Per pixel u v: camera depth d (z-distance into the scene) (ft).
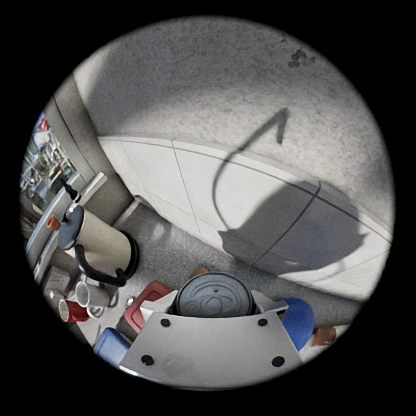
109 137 0.702
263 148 0.316
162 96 0.326
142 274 1.058
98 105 0.509
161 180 0.733
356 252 0.264
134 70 0.255
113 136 0.661
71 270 0.901
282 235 0.496
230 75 0.200
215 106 0.290
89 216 0.720
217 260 1.111
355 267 0.302
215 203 0.603
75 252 0.509
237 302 0.312
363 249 0.230
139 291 0.951
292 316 0.664
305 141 0.228
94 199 1.125
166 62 0.213
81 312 0.600
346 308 0.489
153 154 0.572
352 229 0.239
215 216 0.698
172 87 0.286
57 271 0.657
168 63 0.215
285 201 0.366
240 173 0.394
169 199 0.883
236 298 0.320
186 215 0.929
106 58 0.203
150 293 0.786
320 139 0.198
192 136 0.416
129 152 0.697
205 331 0.166
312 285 0.717
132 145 0.613
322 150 0.212
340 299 0.588
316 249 0.419
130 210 1.532
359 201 0.200
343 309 0.501
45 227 0.599
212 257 1.132
